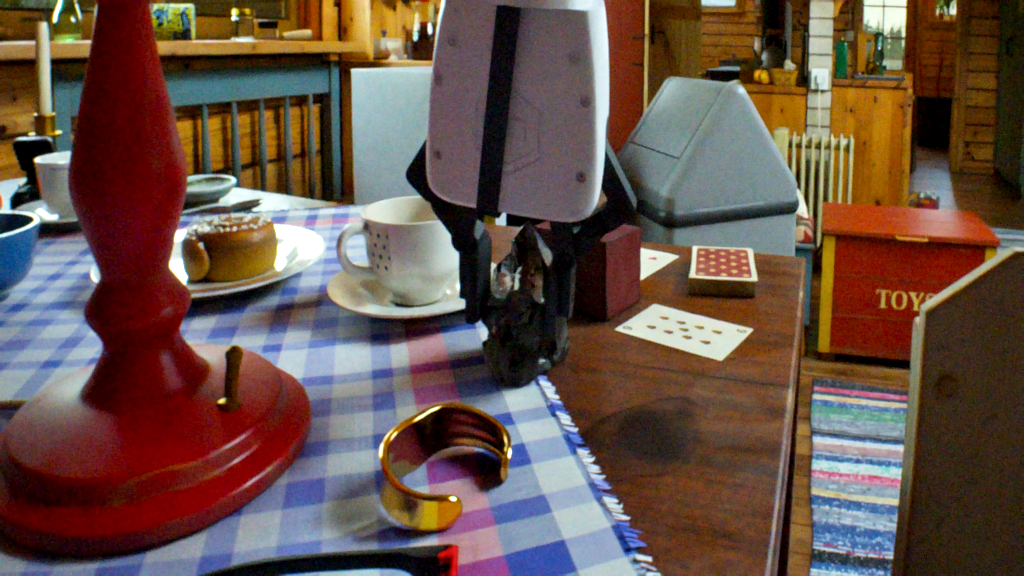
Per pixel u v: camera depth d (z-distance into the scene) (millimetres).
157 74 268
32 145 687
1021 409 296
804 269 612
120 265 254
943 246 2118
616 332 462
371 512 261
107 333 249
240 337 408
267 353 391
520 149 342
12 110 1122
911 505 308
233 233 487
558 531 260
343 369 382
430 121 344
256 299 474
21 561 192
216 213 701
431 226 455
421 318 466
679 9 6120
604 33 343
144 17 264
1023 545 293
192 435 251
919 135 7695
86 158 242
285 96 1877
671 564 245
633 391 381
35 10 1215
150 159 258
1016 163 5108
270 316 446
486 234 398
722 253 606
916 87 8779
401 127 1476
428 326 453
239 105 1752
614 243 485
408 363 397
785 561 675
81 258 517
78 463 219
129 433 239
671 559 248
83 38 1320
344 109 2167
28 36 1187
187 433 250
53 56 1086
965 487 301
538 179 345
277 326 431
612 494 287
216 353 319
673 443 328
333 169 2084
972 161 5896
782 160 1490
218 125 1680
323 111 2078
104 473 219
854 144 3237
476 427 312
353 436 314
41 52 762
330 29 2104
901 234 2139
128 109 252
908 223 2269
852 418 1868
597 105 339
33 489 208
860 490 1538
